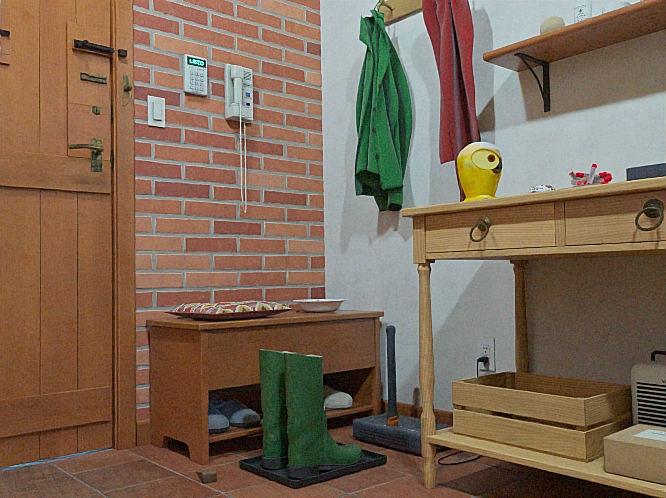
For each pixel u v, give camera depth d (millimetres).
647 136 1932
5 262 2161
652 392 1639
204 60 2636
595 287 2046
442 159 2337
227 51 2737
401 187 2556
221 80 2715
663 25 1868
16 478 2046
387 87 2587
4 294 2155
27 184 2200
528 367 2190
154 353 2411
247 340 2279
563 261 2129
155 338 2406
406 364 2644
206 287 2630
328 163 3027
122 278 2383
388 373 2462
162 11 2551
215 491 1872
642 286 1938
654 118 1918
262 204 2825
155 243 2492
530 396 1683
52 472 2099
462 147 2392
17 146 2200
